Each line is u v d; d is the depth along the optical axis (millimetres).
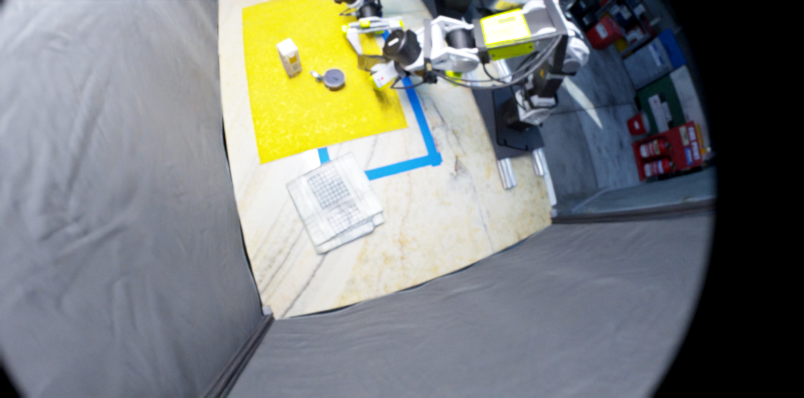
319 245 535
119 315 155
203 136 471
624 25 1309
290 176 570
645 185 550
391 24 535
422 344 286
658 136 984
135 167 235
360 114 587
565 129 1387
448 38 344
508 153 542
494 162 576
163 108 327
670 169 885
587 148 1368
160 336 196
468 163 575
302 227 554
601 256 256
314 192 547
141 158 251
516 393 130
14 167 69
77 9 119
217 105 570
